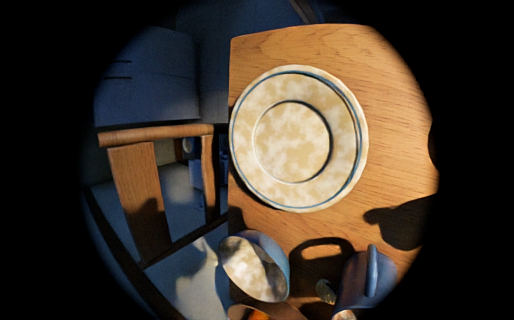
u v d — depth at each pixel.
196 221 0.819
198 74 1.252
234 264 0.317
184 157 1.648
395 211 0.177
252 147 0.257
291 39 0.188
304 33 0.177
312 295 0.284
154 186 0.345
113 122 0.808
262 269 0.315
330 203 0.200
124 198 0.292
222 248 0.299
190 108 1.232
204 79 1.235
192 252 0.637
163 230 0.389
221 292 0.495
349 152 0.177
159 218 0.373
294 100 0.204
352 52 0.158
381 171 0.176
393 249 0.187
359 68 0.160
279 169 0.245
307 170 0.221
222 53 1.081
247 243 0.323
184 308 0.429
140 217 0.329
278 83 0.199
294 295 0.311
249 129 0.248
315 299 0.283
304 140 0.212
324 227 0.235
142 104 0.923
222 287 0.512
